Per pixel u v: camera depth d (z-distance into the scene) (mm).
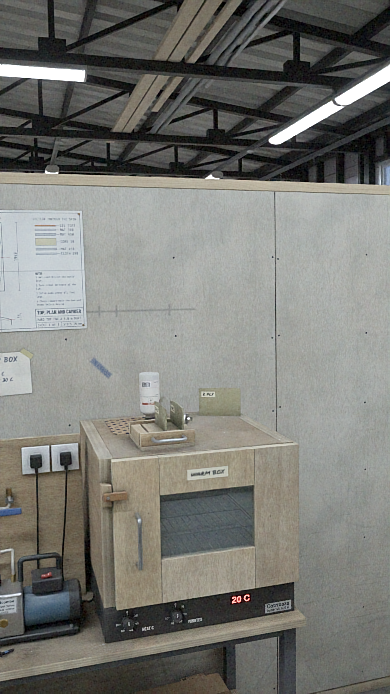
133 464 1647
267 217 2366
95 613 1862
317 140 7435
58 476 1923
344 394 2522
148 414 2075
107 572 1682
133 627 1716
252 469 1745
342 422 2530
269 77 4420
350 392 2529
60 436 1915
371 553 2621
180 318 2303
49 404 2194
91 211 2180
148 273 2255
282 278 2404
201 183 2282
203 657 2442
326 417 2507
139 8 4778
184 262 2289
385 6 4294
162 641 1705
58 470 1913
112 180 2190
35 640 1720
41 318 2159
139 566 1629
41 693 2271
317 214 2423
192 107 6978
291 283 2416
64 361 2196
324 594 2573
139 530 1619
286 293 2414
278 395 2440
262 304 2390
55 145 6072
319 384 2486
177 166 7923
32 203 2122
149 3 4611
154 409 2072
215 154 8781
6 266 2111
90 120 7762
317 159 7955
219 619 1788
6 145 8893
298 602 2542
